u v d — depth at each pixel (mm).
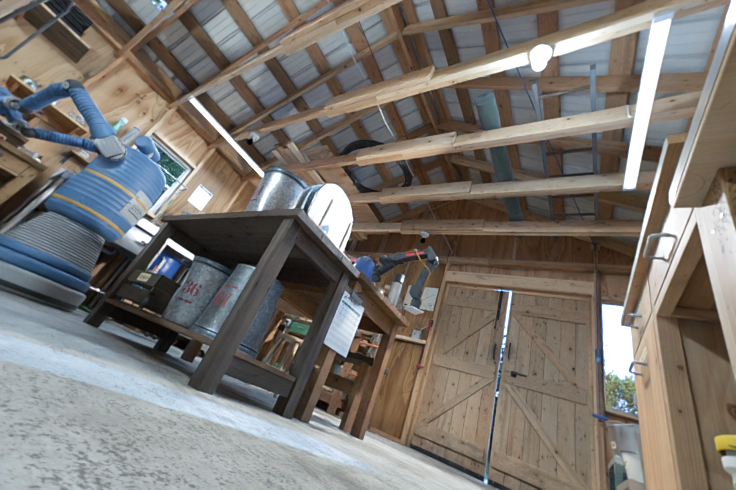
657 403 922
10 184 2236
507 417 3106
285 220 1290
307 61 3649
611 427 1897
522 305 3662
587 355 3100
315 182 4143
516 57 1942
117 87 3314
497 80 3019
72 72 3033
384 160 3136
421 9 3133
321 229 1385
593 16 2198
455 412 3347
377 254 5164
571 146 2896
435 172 4941
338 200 1594
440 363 3714
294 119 3139
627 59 2214
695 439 772
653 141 2540
